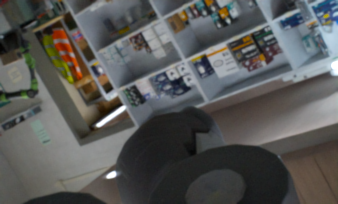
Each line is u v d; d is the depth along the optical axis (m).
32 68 4.476
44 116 7.718
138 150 0.106
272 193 0.087
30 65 4.475
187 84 5.825
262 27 5.052
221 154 0.096
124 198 0.107
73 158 7.738
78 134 7.476
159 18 5.638
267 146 3.887
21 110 7.950
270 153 0.093
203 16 5.387
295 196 0.090
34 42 7.407
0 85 7.986
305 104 4.620
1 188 8.518
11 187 8.608
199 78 5.714
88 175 7.662
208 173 0.093
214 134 0.107
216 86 5.816
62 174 8.023
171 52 6.066
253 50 5.238
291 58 5.018
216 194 0.090
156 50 5.875
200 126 0.109
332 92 4.533
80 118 7.542
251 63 5.333
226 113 5.719
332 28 4.703
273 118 4.727
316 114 4.250
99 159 7.445
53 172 8.122
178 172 0.096
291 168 3.686
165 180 0.096
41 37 7.662
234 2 5.273
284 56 5.347
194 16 5.475
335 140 3.592
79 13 6.205
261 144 3.893
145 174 0.102
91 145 7.420
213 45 5.519
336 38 4.853
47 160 8.085
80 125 7.519
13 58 4.081
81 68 9.310
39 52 7.417
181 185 0.094
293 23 4.908
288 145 3.808
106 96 9.312
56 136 7.749
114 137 7.114
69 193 0.064
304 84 5.189
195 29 5.779
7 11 7.288
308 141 3.713
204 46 5.802
